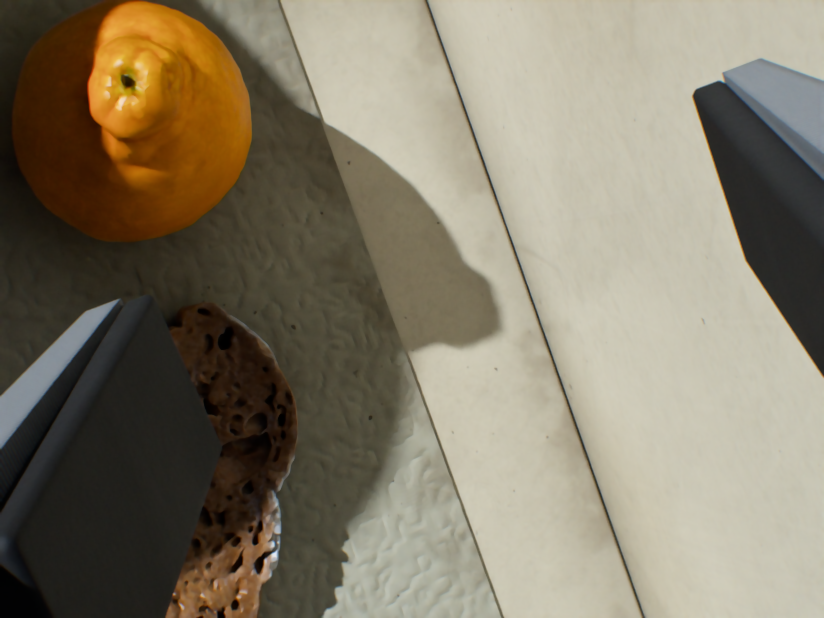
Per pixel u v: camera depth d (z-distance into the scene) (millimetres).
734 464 423
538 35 440
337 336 500
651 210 413
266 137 493
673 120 383
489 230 517
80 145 416
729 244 380
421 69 510
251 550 476
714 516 449
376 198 505
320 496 499
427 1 512
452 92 513
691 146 380
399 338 507
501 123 490
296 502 497
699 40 357
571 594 526
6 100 469
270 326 494
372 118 505
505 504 519
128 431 78
